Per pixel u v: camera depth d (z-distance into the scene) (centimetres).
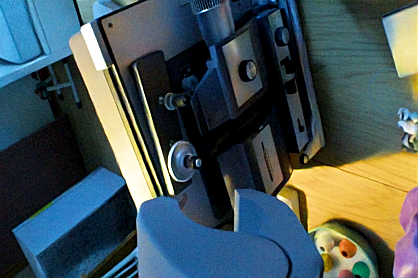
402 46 37.9
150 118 36.1
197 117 36.9
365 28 40.8
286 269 14.2
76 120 320.3
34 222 275.0
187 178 37.7
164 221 18.0
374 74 42.3
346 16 41.7
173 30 39.6
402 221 44.4
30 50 215.7
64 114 325.2
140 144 37.6
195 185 42.3
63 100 321.3
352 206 52.8
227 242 16.0
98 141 306.2
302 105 48.6
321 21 44.0
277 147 44.4
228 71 37.9
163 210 19.6
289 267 15.1
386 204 48.7
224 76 37.4
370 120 45.1
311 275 13.8
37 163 313.1
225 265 14.4
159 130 36.6
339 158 50.8
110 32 34.1
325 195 55.5
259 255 15.1
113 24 34.4
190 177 38.0
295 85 44.7
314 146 49.2
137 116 36.4
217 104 38.0
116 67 34.6
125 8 35.1
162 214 19.0
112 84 35.4
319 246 57.3
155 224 17.7
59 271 260.0
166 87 37.2
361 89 44.2
